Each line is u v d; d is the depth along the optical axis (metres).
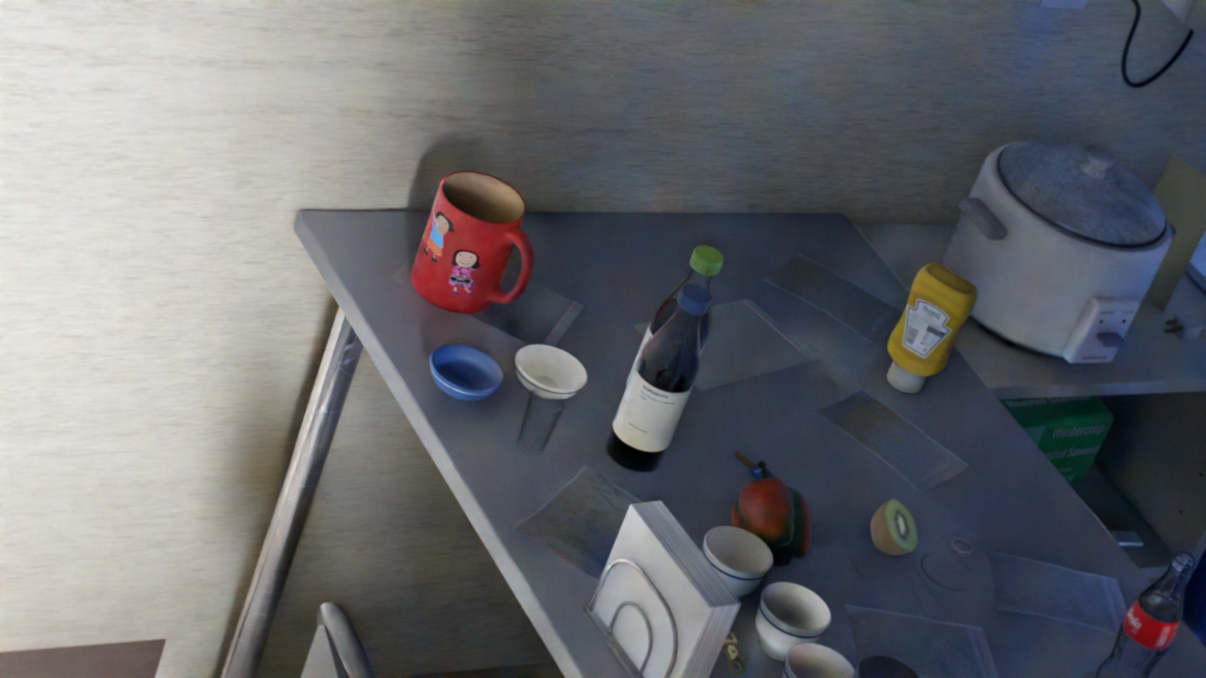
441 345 3.025
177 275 3.141
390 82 3.105
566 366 3.035
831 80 3.401
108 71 2.931
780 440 3.083
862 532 2.991
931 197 3.609
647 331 2.975
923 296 3.186
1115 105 3.656
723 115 3.358
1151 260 3.387
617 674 2.672
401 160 3.181
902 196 3.584
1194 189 3.581
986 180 3.414
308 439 3.262
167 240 3.104
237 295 3.198
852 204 3.552
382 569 3.587
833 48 3.370
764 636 2.750
